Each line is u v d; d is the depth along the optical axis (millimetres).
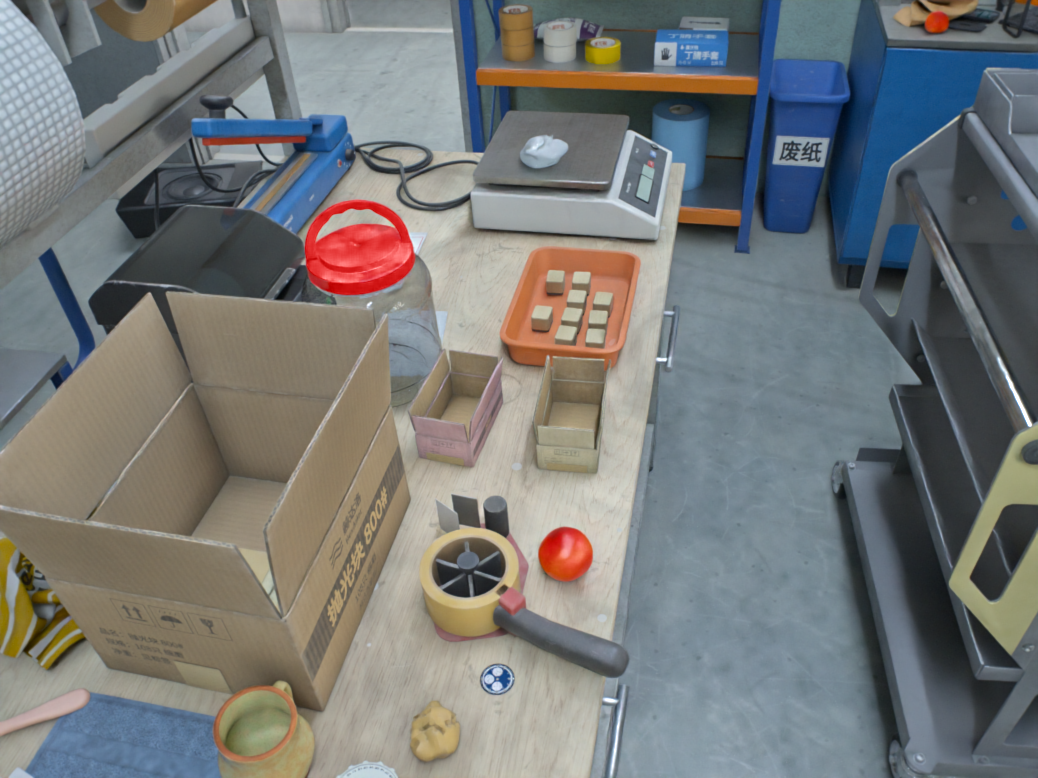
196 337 890
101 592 731
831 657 1680
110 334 806
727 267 2750
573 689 796
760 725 1582
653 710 1617
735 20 2741
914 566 1685
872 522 1775
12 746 778
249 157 3565
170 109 1304
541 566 906
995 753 1379
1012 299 1351
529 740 760
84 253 3044
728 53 2611
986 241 1478
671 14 2772
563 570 862
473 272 1345
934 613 1601
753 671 1667
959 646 1545
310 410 917
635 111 3015
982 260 1439
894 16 2189
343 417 737
